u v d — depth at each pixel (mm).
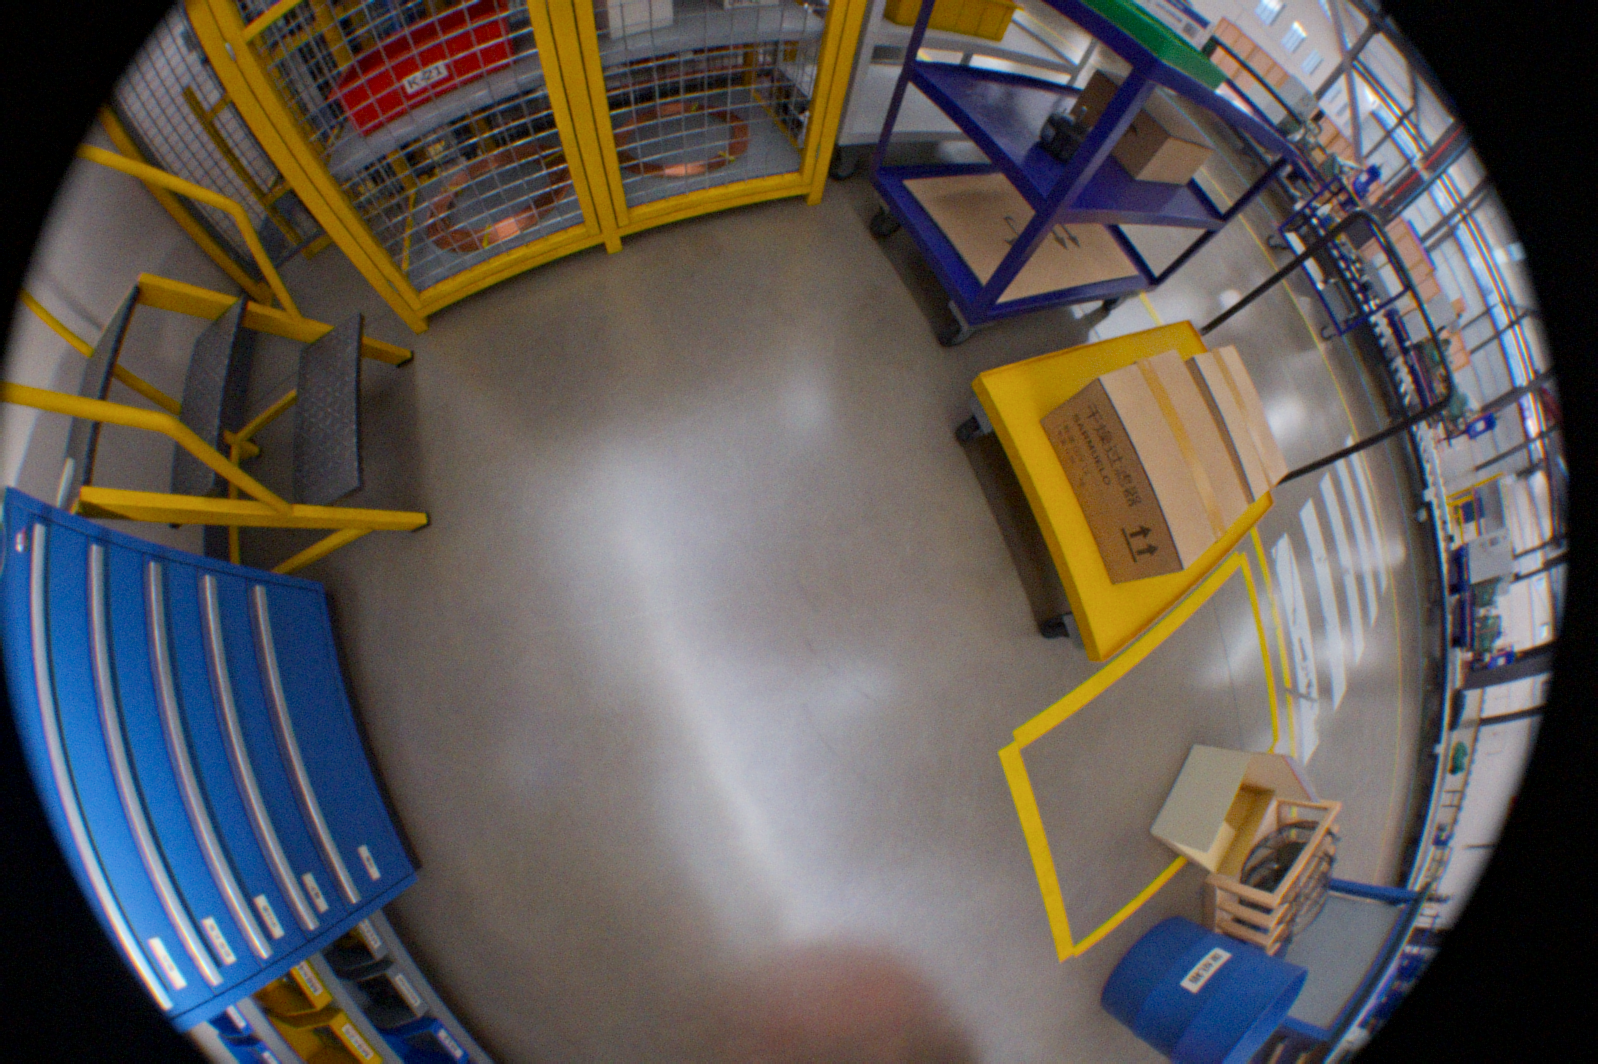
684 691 909
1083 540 824
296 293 1031
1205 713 988
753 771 884
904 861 858
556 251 1031
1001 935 816
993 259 981
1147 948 745
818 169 1091
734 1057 681
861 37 742
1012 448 845
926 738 927
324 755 602
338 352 742
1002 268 780
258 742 441
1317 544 1196
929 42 762
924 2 535
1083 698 972
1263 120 448
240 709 428
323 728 635
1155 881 858
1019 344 1177
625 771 859
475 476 963
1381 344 1540
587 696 887
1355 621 1154
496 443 985
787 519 1007
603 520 971
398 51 512
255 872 282
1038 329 1200
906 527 1026
